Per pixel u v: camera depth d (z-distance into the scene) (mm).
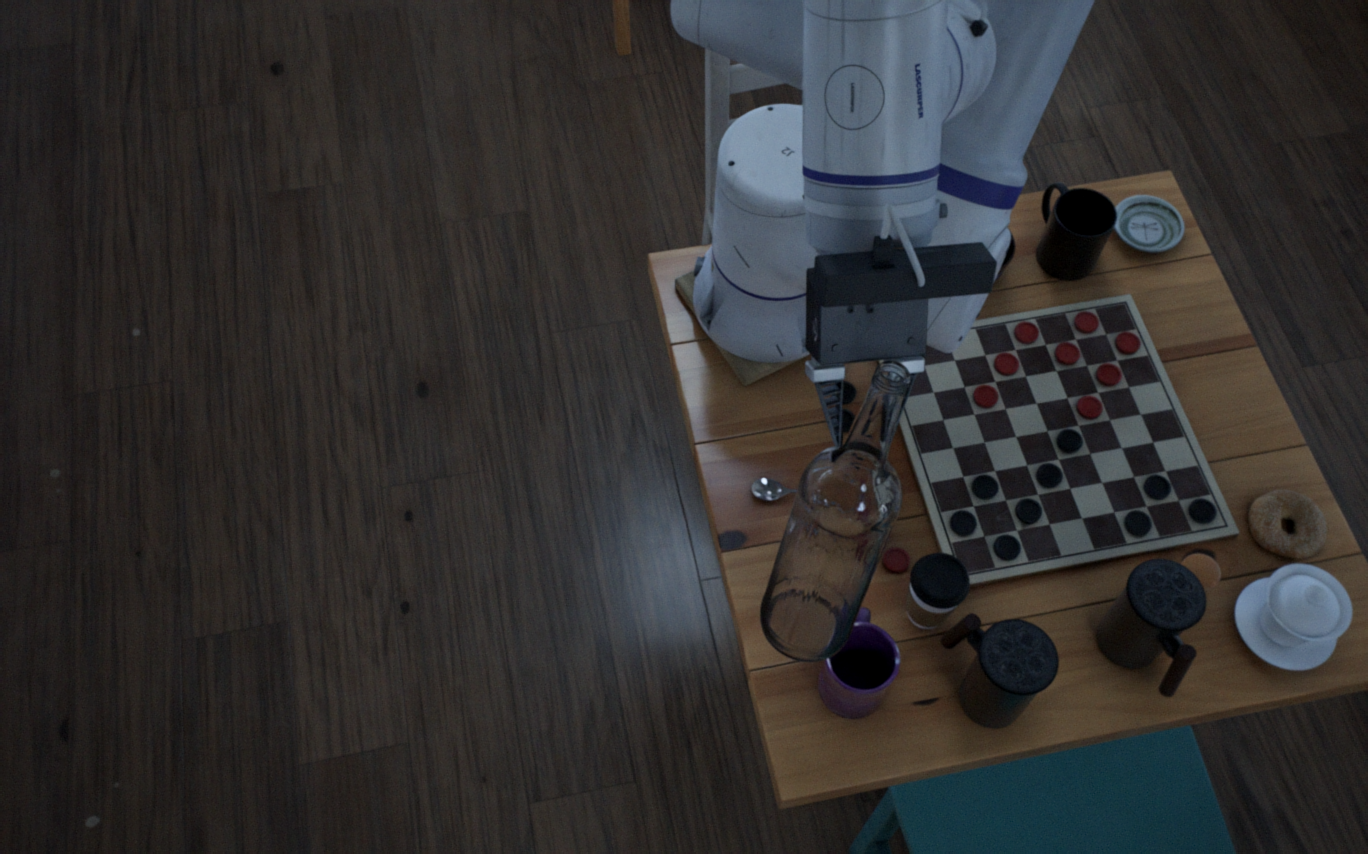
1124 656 1519
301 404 2546
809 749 1490
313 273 2694
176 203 2767
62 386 2547
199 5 3040
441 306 2666
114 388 2549
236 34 3001
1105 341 1756
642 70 2993
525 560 2403
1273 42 3089
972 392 1711
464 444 2515
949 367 1729
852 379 1730
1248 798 2238
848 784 1472
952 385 1716
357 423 2529
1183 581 1446
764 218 1503
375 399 2556
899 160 936
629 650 2326
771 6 1043
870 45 905
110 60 2950
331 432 2518
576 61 2999
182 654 2298
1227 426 1712
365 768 2212
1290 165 2912
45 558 2376
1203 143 2937
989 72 1094
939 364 1731
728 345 1709
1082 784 1775
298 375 2577
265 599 2351
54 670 2278
